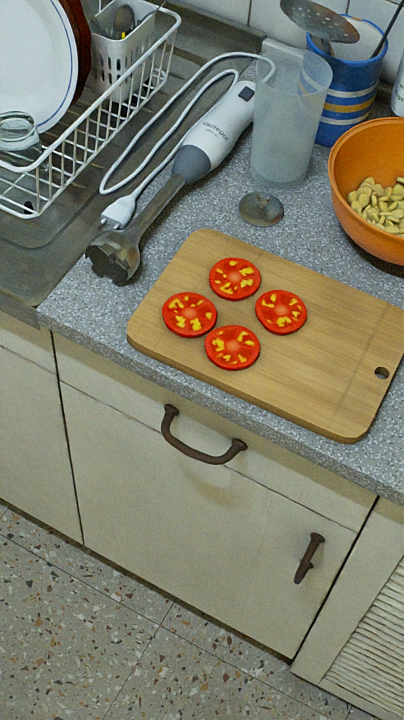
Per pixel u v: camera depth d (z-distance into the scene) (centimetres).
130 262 104.4
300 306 105.2
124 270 108.8
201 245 110.3
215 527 131.5
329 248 113.7
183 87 129.5
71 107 126.7
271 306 105.0
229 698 164.7
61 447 138.2
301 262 112.0
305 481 107.7
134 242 105.8
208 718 162.3
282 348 102.4
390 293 110.2
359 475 96.5
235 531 129.0
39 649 167.4
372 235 104.5
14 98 116.9
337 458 96.6
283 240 113.9
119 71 119.2
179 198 116.8
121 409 117.9
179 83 131.3
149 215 109.6
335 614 133.9
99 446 130.5
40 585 174.6
